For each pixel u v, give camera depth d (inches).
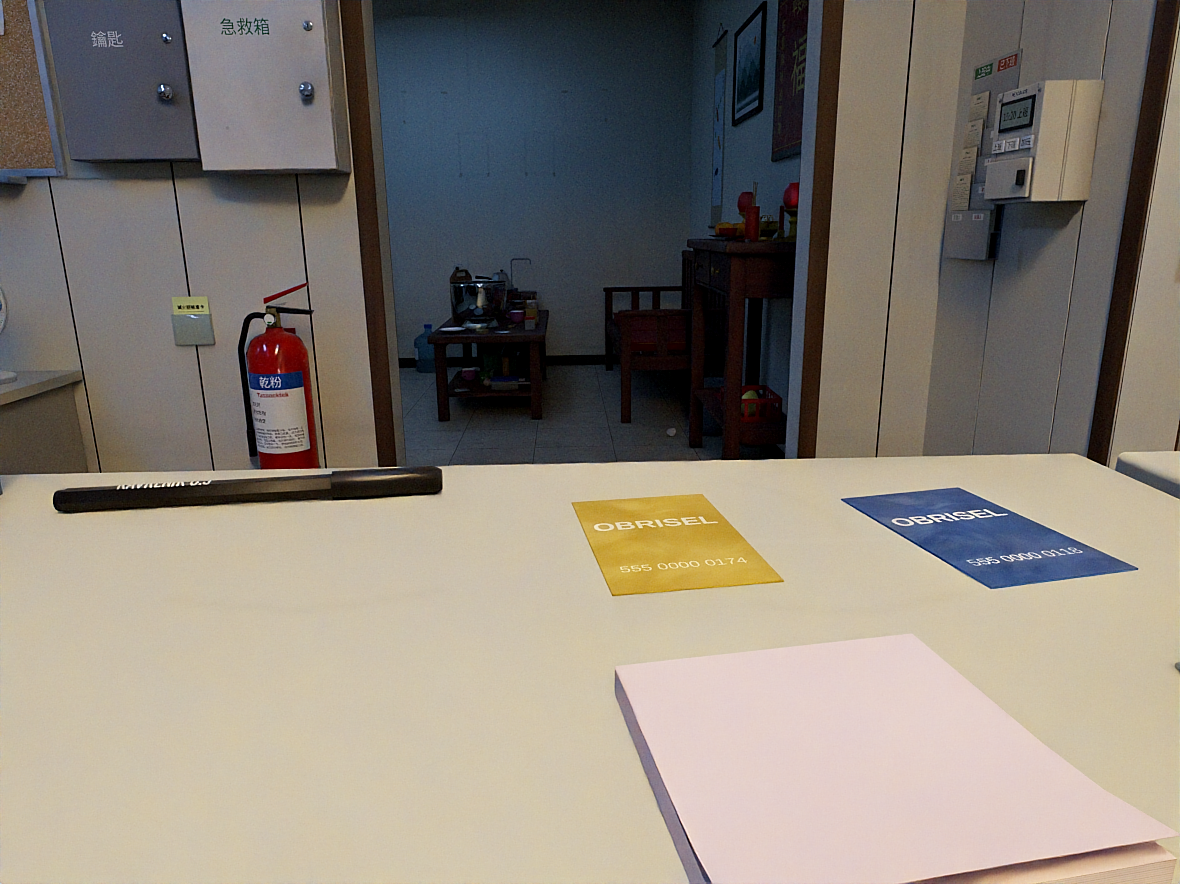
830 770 6.02
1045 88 57.89
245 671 8.04
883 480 13.72
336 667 8.09
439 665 8.10
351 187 80.05
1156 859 5.17
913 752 6.21
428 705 7.43
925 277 83.99
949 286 81.95
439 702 7.47
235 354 83.98
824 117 79.38
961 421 80.01
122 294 82.08
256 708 7.41
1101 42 58.24
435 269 250.99
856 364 86.16
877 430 88.13
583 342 258.21
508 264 251.23
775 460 14.96
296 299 82.71
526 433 174.52
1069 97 58.08
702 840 5.31
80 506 12.57
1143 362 56.64
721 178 197.42
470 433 175.13
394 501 12.98
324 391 85.26
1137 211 54.54
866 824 5.43
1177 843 5.67
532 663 8.12
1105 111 57.96
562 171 244.58
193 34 71.15
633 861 5.58
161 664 8.19
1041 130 58.61
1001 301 72.25
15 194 79.32
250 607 9.40
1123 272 56.02
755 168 163.18
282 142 73.66
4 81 76.25
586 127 241.54
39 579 10.23
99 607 9.45
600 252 251.10
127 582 10.11
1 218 79.86
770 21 149.37
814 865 5.01
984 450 75.70
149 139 75.09
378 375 84.71
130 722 7.23
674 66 237.88
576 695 7.56
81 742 6.95
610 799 6.18
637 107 240.51
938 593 9.53
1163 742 6.77
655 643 8.48
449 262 250.56
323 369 84.65
